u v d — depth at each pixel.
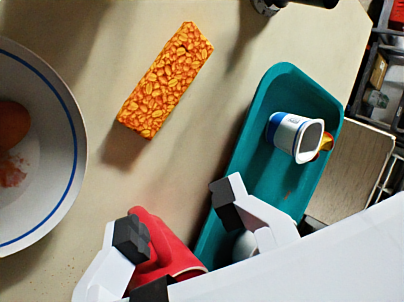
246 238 0.406
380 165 0.770
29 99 0.185
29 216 0.213
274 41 0.342
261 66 0.344
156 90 0.247
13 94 0.178
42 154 0.209
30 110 0.190
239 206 0.099
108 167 0.261
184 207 0.351
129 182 0.283
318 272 0.061
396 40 2.133
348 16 0.439
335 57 0.457
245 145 0.376
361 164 0.816
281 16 0.333
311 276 0.061
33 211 0.215
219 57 0.296
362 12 0.468
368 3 1.941
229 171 0.347
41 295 0.259
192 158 0.328
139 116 0.246
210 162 0.350
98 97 0.229
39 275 0.250
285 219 0.086
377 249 0.059
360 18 0.470
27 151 0.200
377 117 2.285
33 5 0.169
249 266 0.071
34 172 0.210
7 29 0.164
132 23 0.222
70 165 0.219
